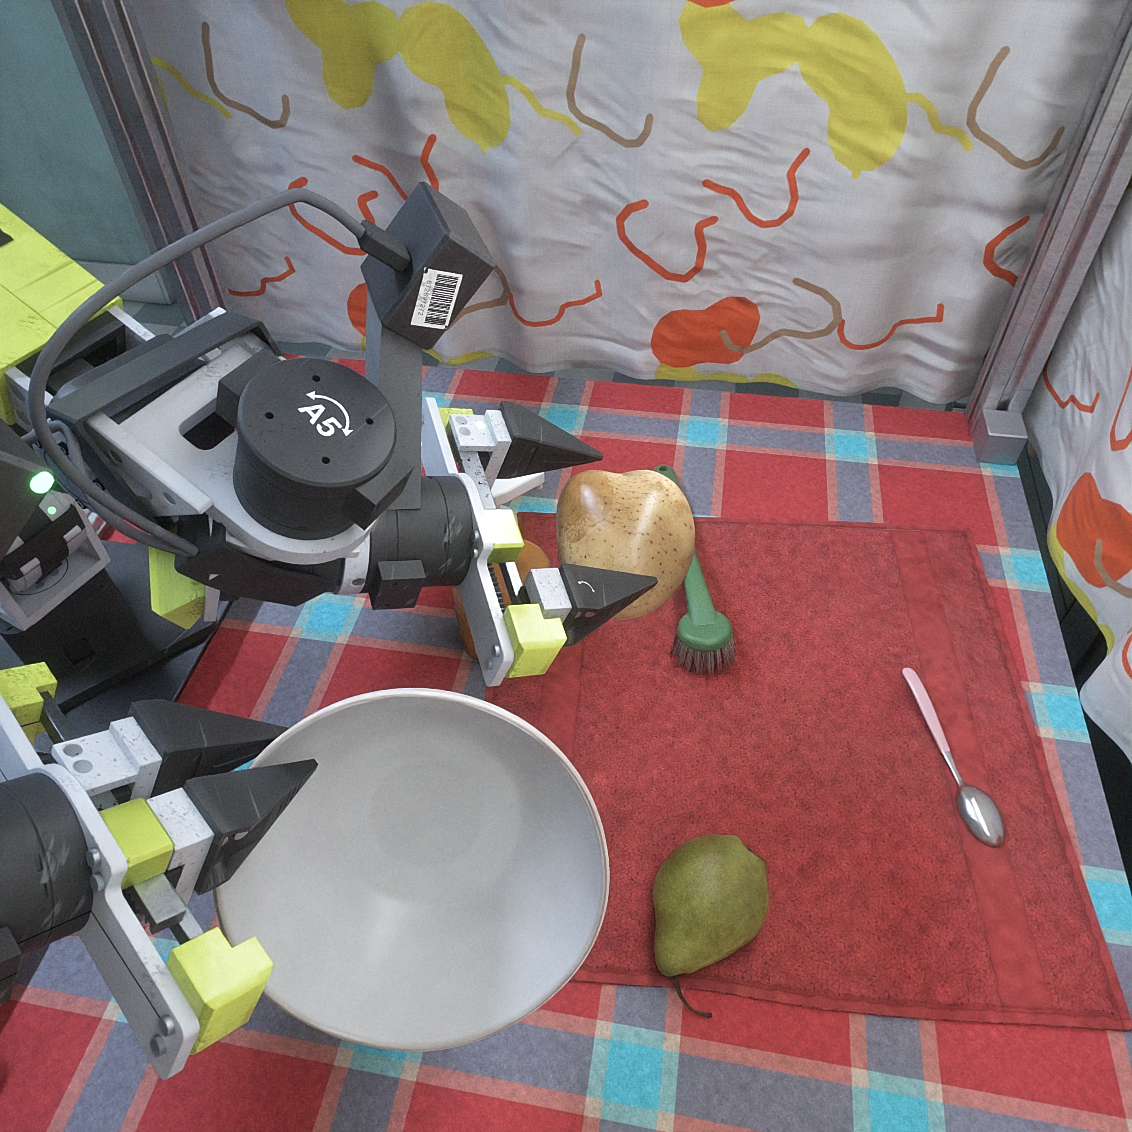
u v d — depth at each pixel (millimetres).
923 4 660
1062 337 801
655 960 521
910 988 523
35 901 258
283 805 333
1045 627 710
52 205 2507
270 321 1002
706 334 909
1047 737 641
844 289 839
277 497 319
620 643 704
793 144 763
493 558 403
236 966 261
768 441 878
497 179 827
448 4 732
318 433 315
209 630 688
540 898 393
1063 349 802
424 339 318
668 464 857
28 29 2147
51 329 373
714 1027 514
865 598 730
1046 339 786
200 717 333
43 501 573
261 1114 489
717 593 737
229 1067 505
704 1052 505
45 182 2456
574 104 768
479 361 2432
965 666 681
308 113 812
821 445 872
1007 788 610
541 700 668
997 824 582
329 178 856
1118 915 553
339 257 917
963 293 824
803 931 547
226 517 336
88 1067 506
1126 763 878
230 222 268
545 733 648
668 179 791
